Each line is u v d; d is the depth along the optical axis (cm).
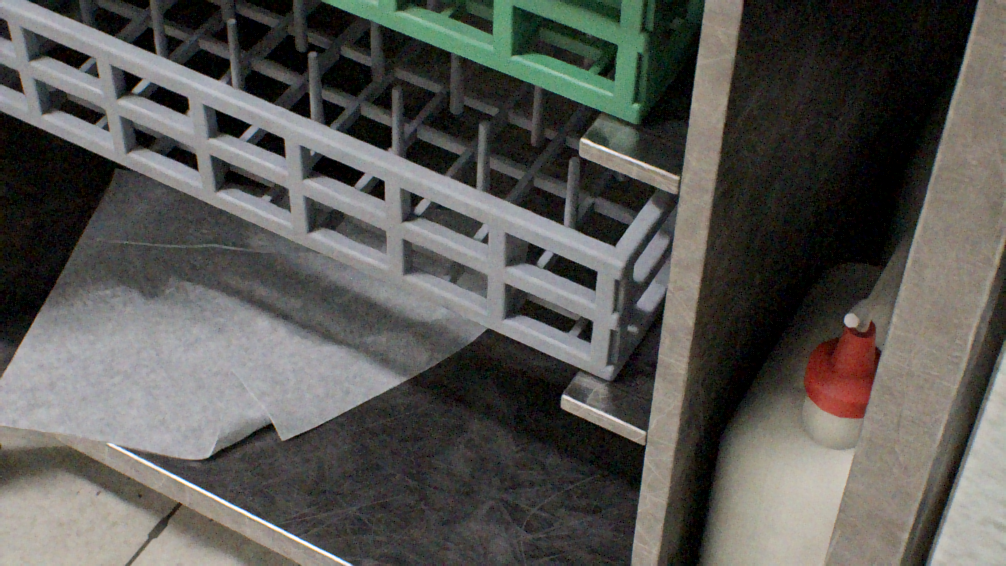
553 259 108.9
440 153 150.9
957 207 74.7
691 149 84.5
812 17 89.7
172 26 122.0
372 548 124.4
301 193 106.5
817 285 112.8
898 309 80.3
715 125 82.7
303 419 130.9
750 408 105.9
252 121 104.3
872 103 113.4
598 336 101.1
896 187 135.7
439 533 125.3
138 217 144.5
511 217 98.3
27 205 150.1
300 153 104.1
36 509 148.8
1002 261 76.5
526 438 131.0
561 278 100.9
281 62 158.1
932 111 126.6
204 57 166.1
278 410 130.5
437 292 106.2
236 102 104.1
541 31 91.9
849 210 121.2
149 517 148.5
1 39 113.5
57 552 146.0
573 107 155.1
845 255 126.9
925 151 121.5
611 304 98.7
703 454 108.6
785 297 112.6
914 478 87.3
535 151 151.3
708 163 84.5
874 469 88.4
